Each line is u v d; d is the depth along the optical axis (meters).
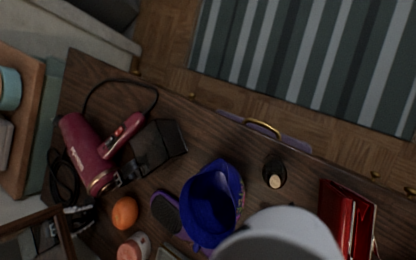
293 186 0.316
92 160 0.399
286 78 1.003
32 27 0.778
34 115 0.528
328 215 0.254
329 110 0.930
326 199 0.264
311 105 0.959
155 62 1.323
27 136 0.528
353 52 0.894
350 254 0.220
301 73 0.976
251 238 0.070
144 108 0.431
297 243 0.065
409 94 0.820
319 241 0.082
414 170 0.818
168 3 1.283
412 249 0.260
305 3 0.969
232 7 1.112
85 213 0.472
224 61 1.130
